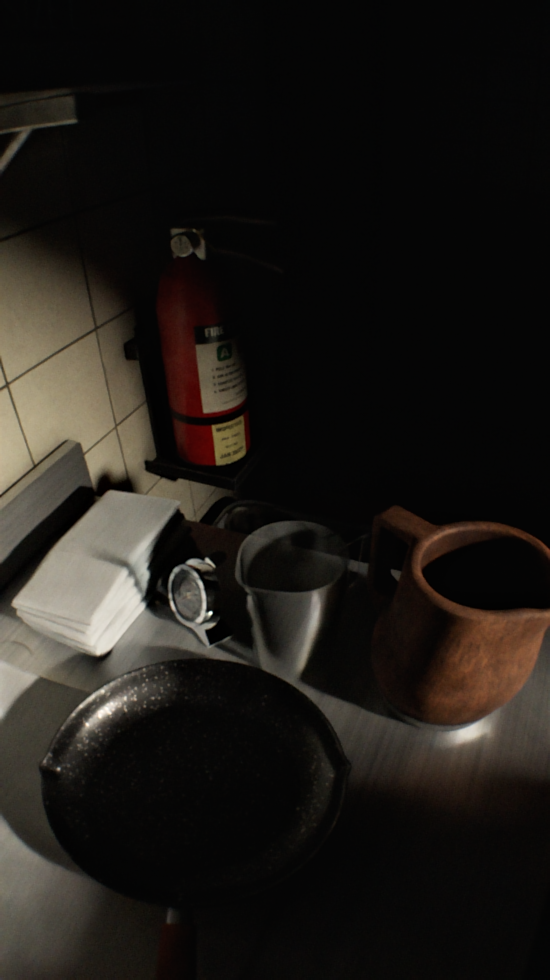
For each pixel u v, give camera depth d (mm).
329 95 1184
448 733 453
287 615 569
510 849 362
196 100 717
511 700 474
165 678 485
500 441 2169
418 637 388
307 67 1034
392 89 1502
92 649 517
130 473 842
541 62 1282
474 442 2219
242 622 563
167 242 768
